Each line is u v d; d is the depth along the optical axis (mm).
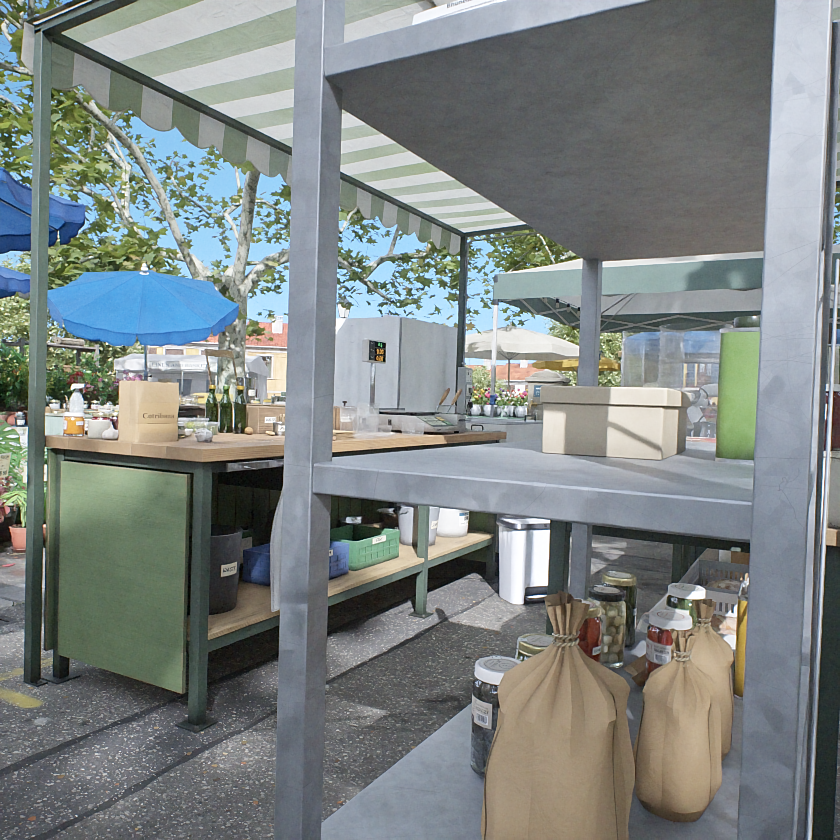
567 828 636
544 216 1186
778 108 503
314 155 700
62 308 6475
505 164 934
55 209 4452
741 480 672
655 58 638
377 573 3123
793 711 502
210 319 6753
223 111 3189
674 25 582
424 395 5133
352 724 2291
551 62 652
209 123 3212
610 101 731
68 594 2503
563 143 852
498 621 3421
